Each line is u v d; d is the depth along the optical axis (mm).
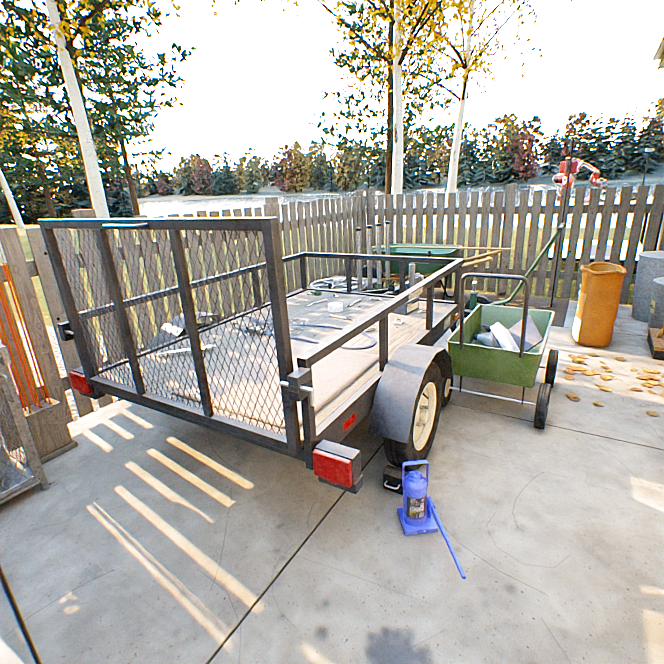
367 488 1899
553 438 2192
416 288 2044
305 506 1810
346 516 1744
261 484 1959
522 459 2042
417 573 1475
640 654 1193
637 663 1172
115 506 1866
